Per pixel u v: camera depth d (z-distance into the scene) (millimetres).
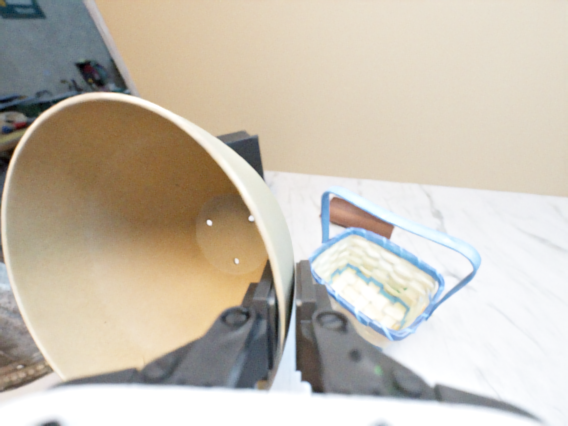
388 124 596
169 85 715
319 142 691
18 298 133
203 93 698
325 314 69
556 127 496
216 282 216
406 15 449
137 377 51
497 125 526
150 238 200
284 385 334
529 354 336
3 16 3195
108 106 99
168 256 210
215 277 219
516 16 407
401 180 694
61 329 144
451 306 400
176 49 631
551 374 317
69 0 3859
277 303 85
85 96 92
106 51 4513
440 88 511
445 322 381
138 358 157
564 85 448
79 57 4105
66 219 151
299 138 703
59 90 3901
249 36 556
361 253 431
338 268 453
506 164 576
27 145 110
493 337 357
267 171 827
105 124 117
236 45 578
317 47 529
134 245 191
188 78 679
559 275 426
